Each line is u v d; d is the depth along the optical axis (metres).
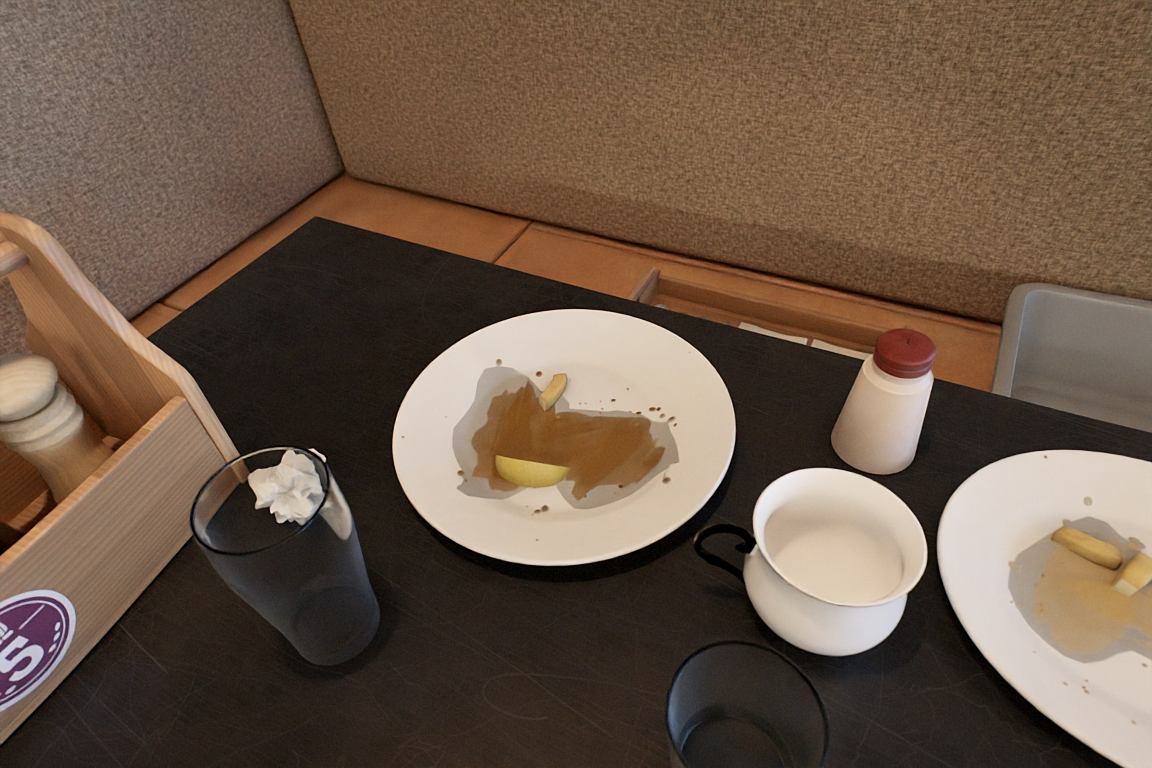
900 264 1.101
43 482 0.589
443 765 0.432
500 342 0.673
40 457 0.517
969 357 1.068
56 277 0.478
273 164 1.427
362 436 0.628
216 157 1.311
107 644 0.506
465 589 0.514
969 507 0.509
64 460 0.526
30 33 1.024
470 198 1.447
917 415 0.523
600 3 1.054
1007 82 0.881
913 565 0.412
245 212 1.405
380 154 1.486
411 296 0.770
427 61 1.268
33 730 0.470
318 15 1.319
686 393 0.611
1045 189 0.938
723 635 0.476
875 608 0.406
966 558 0.483
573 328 0.680
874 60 0.932
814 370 0.646
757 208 1.150
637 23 1.047
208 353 0.725
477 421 0.620
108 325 0.497
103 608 0.503
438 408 0.619
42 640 0.467
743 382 0.641
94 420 0.618
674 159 1.162
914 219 1.043
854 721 0.433
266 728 0.456
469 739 0.441
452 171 1.418
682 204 1.211
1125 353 0.947
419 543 0.544
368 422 0.640
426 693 0.463
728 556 0.517
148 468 0.512
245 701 0.469
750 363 0.658
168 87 1.197
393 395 0.662
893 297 1.148
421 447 0.585
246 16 1.282
